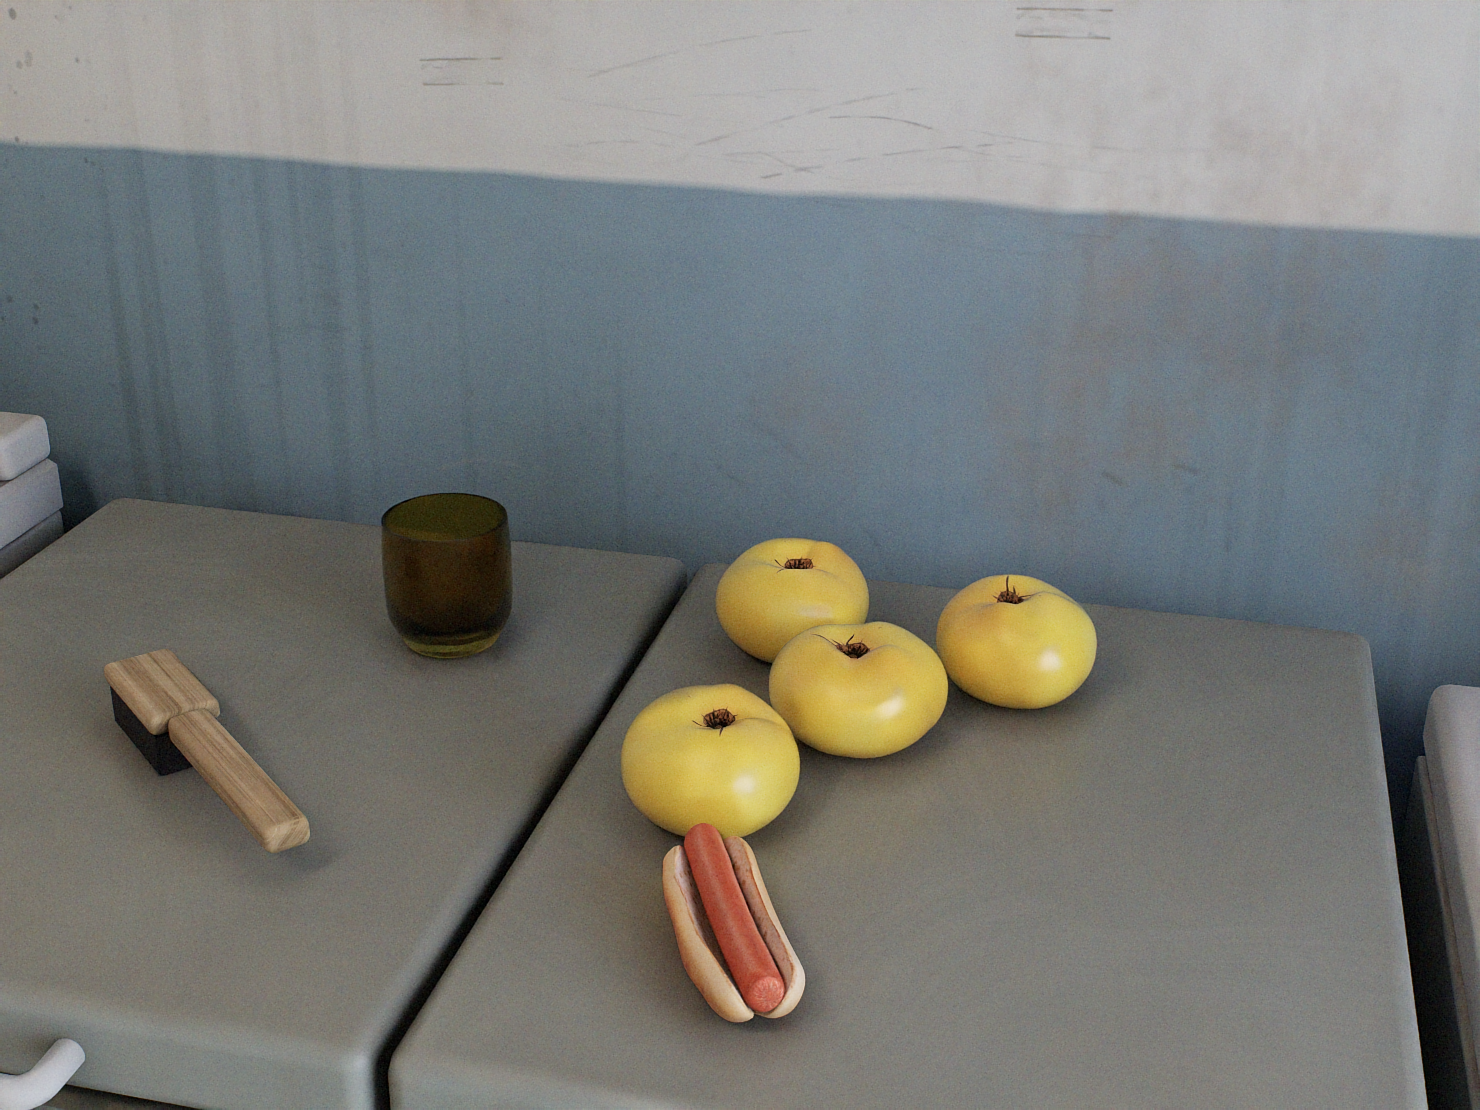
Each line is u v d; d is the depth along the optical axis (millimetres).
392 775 1043
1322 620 1286
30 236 1412
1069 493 1294
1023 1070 822
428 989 897
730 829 953
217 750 992
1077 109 1190
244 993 868
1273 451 1248
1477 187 1151
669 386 1335
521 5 1250
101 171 1376
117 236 1394
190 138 1348
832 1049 834
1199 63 1161
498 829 996
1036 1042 839
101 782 1035
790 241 1270
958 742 1079
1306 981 880
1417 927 1160
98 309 1424
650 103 1256
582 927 916
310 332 1387
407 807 1013
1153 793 1030
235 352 1410
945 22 1188
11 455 1358
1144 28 1161
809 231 1264
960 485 1311
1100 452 1277
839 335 1289
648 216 1288
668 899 894
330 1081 838
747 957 834
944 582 1344
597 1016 854
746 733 959
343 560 1301
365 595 1251
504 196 1307
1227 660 1173
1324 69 1145
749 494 1353
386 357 1380
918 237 1248
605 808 1013
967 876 957
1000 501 1309
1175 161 1188
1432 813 1175
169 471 1467
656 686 1138
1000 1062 827
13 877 952
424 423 1395
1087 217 1216
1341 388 1220
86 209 1392
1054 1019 854
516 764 1055
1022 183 1217
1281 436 1242
